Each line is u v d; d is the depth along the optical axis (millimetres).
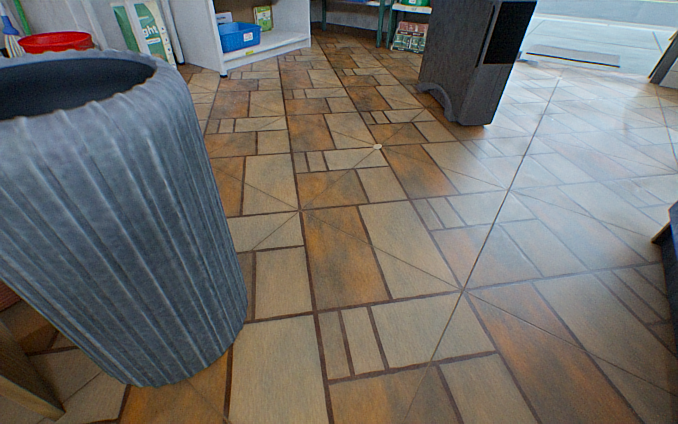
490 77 1267
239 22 2176
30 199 282
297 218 923
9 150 257
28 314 670
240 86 1769
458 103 1407
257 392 563
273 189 1030
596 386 582
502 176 1118
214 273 501
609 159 1225
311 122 1427
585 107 1633
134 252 366
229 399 553
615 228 918
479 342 643
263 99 1627
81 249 332
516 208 980
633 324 681
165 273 413
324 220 919
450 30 1434
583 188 1071
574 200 1018
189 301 470
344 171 1122
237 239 853
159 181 353
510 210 972
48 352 610
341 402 553
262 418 532
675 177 1136
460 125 1435
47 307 390
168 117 341
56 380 571
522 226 917
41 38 1490
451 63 1445
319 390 567
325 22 2912
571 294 738
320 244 845
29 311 676
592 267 802
